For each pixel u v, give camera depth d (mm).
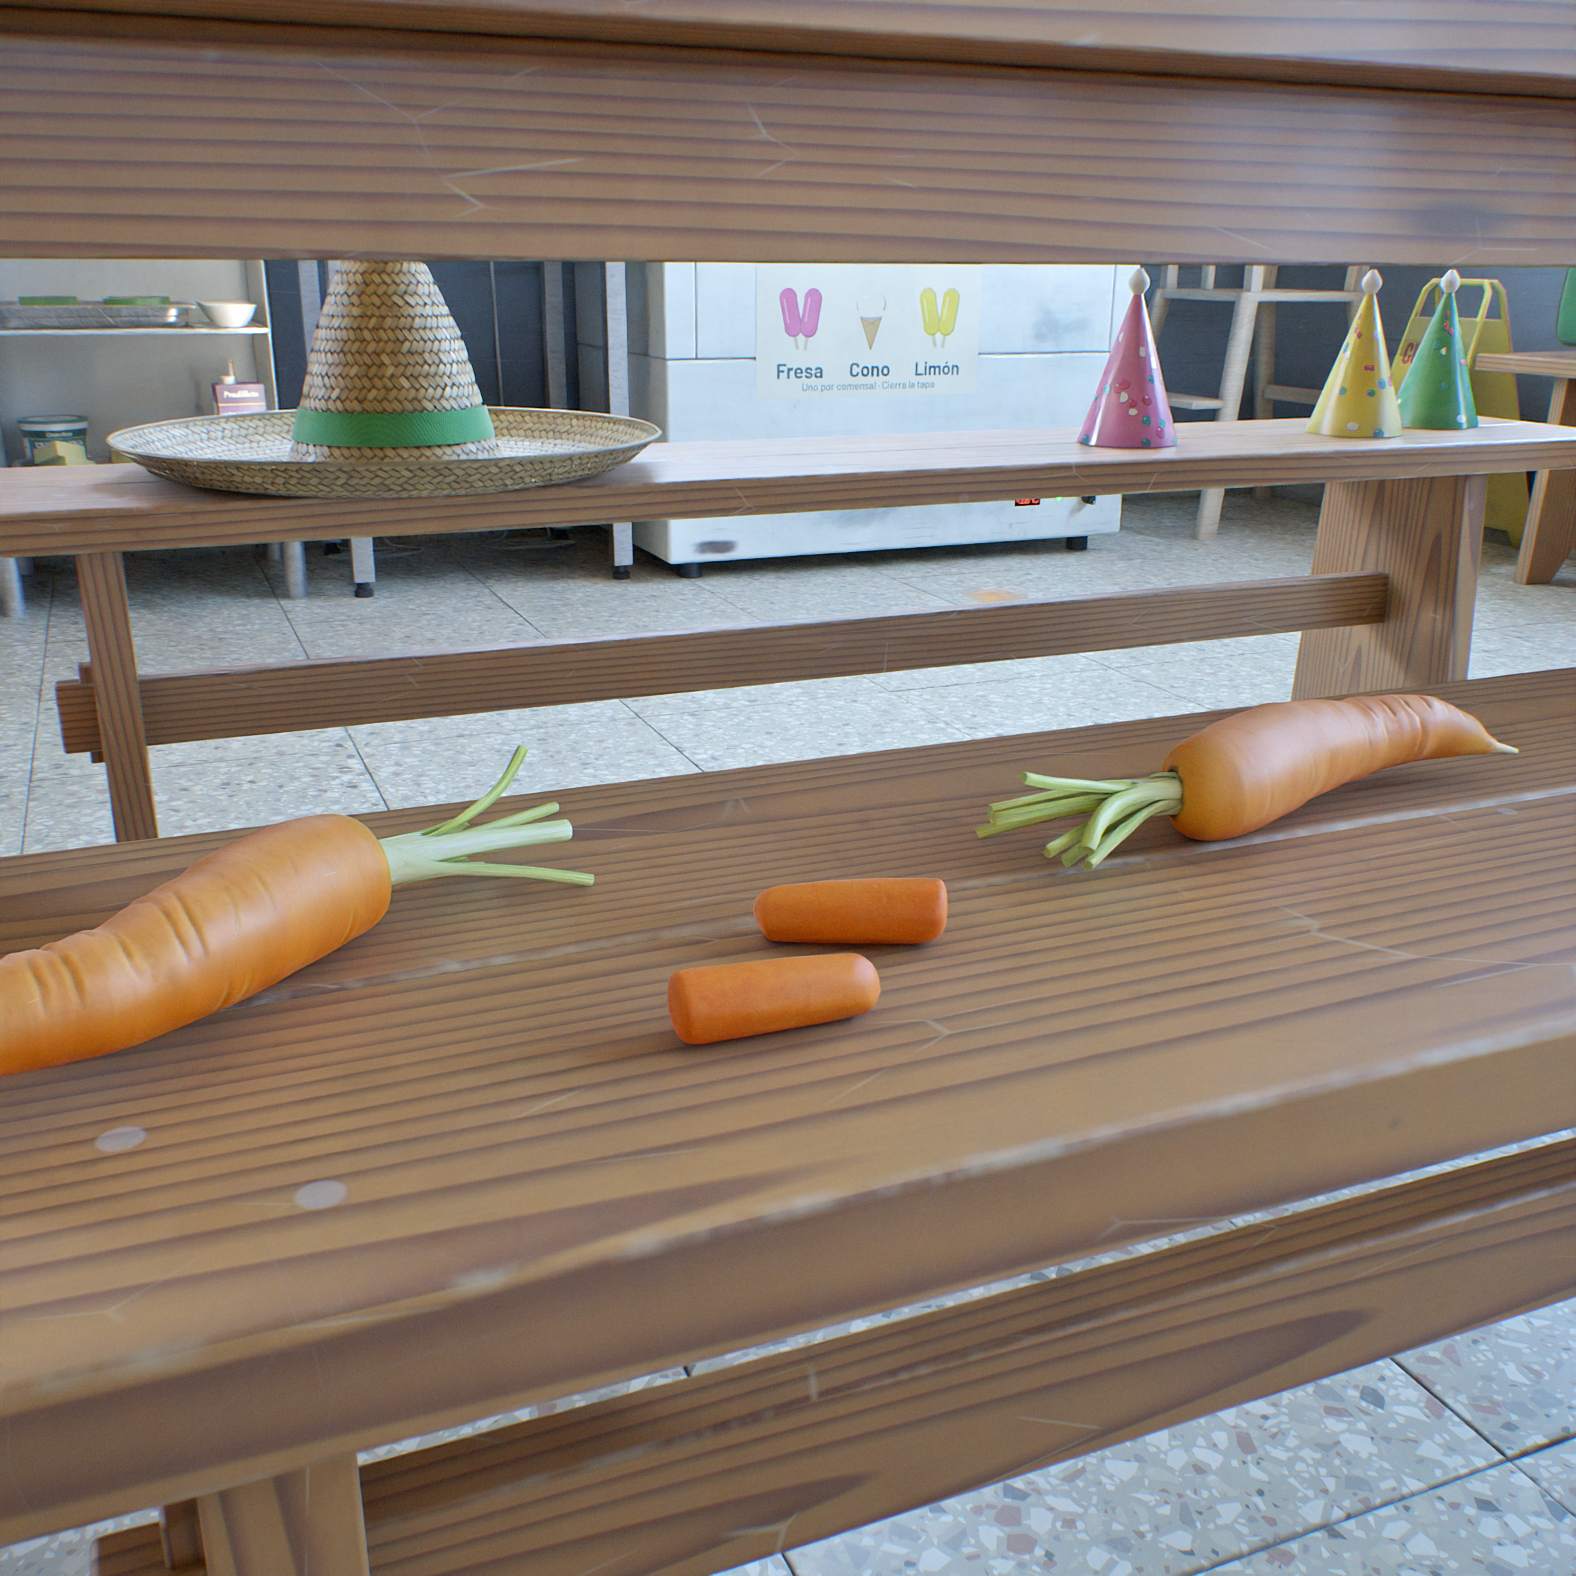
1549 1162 644
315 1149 340
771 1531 517
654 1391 511
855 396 3231
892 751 616
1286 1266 578
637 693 1532
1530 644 2759
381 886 432
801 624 1578
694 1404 505
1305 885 487
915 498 1444
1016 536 3479
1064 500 3498
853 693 2415
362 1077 370
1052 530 3510
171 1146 341
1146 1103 361
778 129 599
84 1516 280
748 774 588
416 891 478
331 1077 370
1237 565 3449
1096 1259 1055
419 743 2154
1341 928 456
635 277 3161
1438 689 711
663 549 3205
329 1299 291
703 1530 506
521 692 1487
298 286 2805
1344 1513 843
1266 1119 367
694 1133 347
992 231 646
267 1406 288
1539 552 3247
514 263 3535
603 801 558
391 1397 297
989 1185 340
